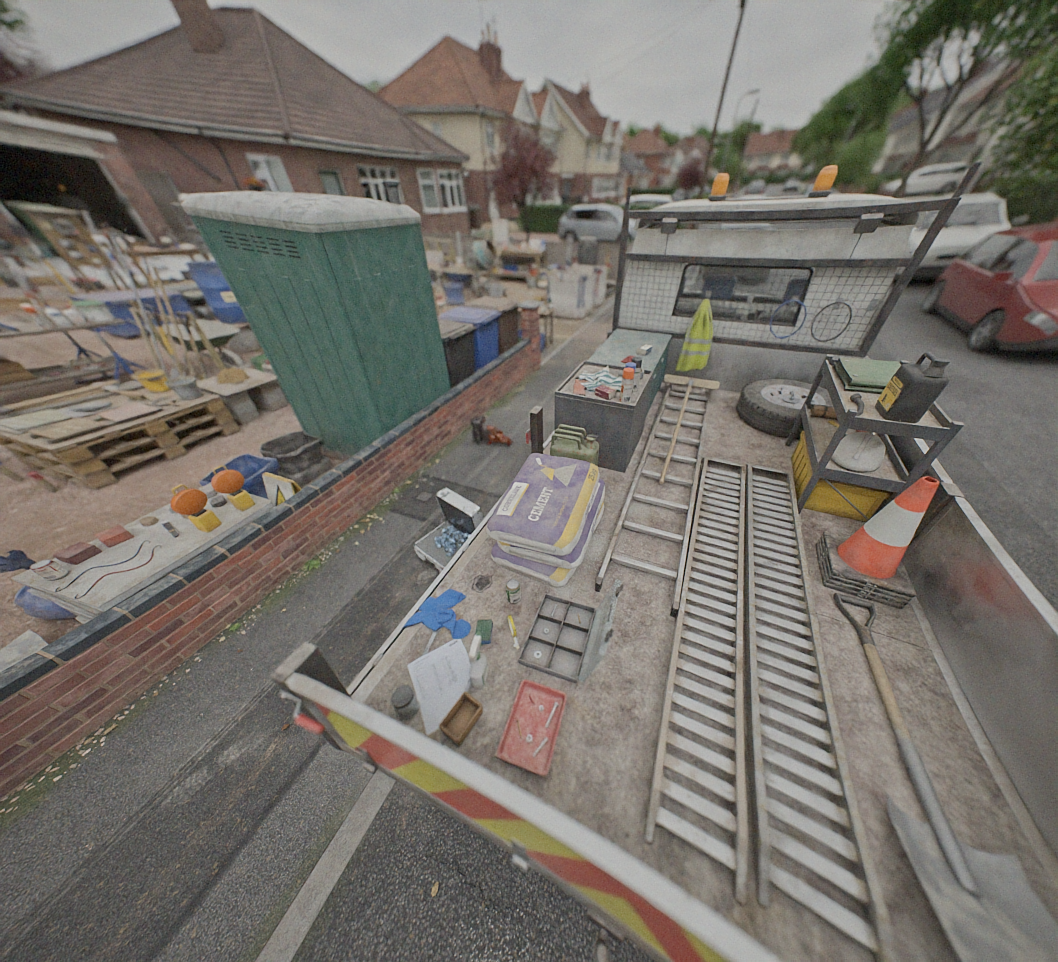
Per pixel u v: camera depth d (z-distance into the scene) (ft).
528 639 5.244
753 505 7.299
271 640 8.539
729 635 5.177
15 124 39.565
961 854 3.773
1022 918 3.598
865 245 9.033
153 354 17.786
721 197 10.597
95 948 5.679
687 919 2.537
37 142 41.502
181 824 6.388
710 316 10.389
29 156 49.010
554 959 5.289
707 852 3.653
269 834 6.207
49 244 37.368
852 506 6.880
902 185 68.115
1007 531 11.296
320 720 4.038
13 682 6.479
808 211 8.869
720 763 4.084
